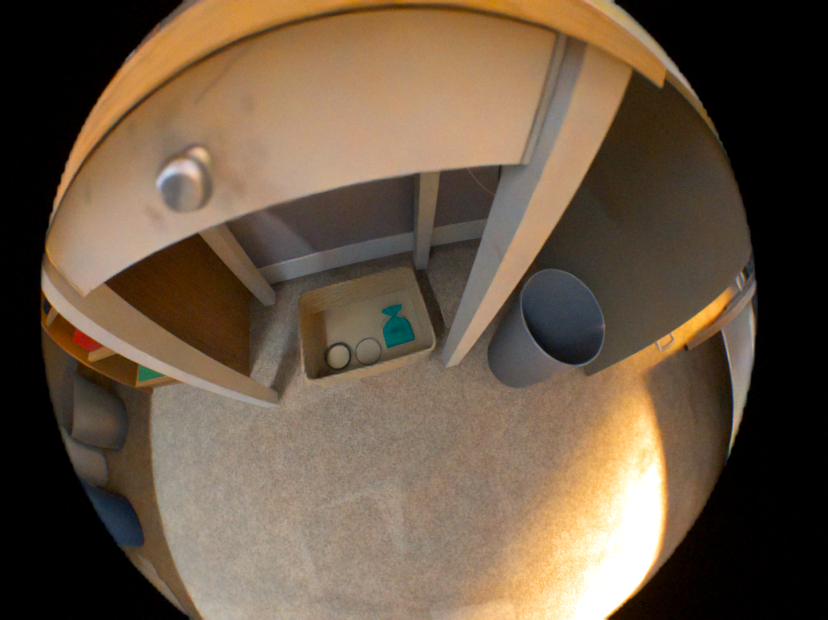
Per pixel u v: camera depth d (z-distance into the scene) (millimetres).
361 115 121
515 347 493
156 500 469
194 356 344
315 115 114
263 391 569
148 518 427
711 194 180
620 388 616
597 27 51
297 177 144
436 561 460
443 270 812
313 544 479
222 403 634
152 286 349
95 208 88
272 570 433
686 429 507
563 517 478
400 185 619
